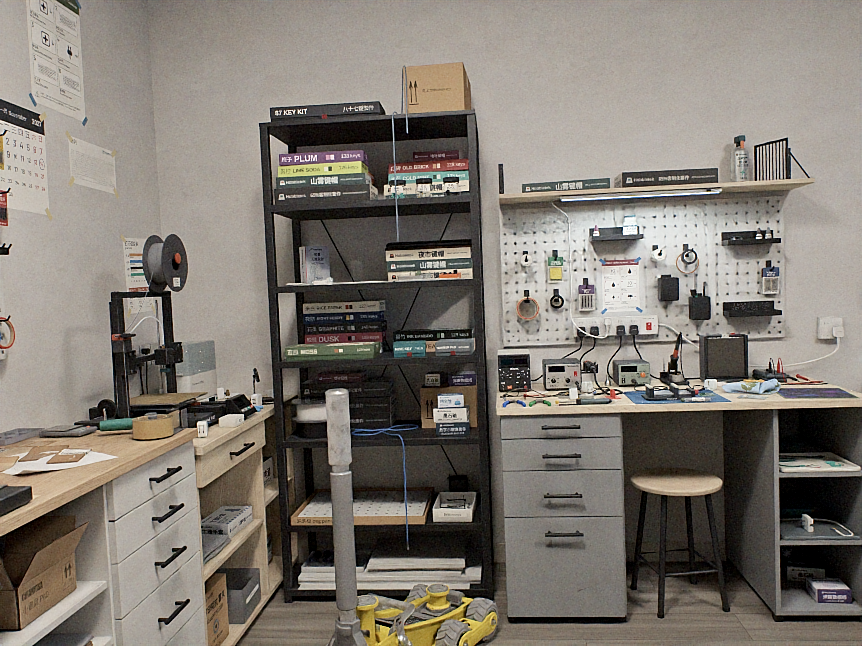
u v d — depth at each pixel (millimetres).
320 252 2965
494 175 2995
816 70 2859
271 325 2699
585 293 2943
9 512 1317
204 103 3085
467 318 3041
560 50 2942
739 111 2894
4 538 1667
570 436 2447
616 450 2436
